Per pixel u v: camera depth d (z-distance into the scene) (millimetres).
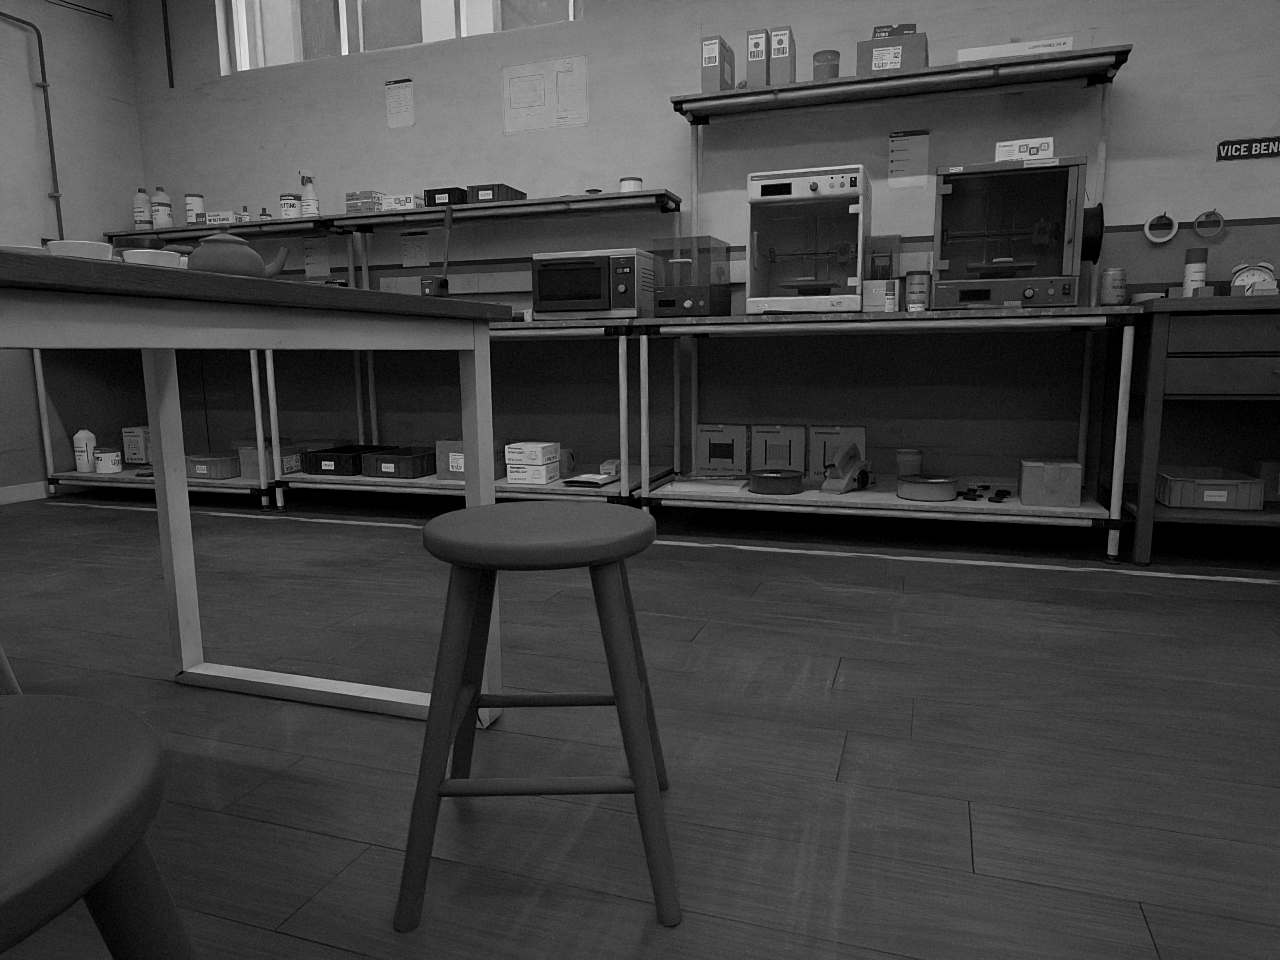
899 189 3340
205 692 1682
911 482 2838
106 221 4362
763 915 996
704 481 3297
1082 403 3178
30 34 3965
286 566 2696
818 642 1932
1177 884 1045
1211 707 1558
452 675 979
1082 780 1300
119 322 788
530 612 2183
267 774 1347
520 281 3890
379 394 4269
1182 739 1432
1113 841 1137
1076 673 1729
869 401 3495
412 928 976
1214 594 2273
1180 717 1518
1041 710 1554
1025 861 1095
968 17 3175
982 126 3213
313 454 3620
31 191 3997
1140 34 3008
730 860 1105
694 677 1731
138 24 4422
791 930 969
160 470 1663
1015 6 3120
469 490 1441
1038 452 3314
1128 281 3130
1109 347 3099
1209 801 1235
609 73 3649
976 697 1615
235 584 2487
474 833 1174
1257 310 2432
